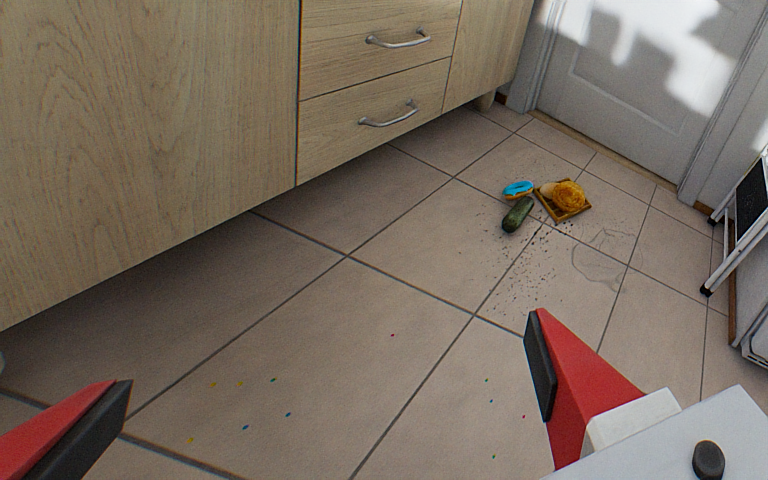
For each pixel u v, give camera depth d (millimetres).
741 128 1527
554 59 1562
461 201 1085
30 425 56
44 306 467
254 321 668
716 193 1647
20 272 435
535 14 1413
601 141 1684
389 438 637
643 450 59
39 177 418
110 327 581
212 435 549
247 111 595
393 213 954
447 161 1176
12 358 516
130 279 631
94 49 416
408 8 817
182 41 484
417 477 618
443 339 792
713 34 1478
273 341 659
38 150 409
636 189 1567
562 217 1212
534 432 744
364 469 597
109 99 444
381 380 691
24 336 535
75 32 399
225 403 579
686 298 1228
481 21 1098
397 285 828
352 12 694
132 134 476
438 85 1033
